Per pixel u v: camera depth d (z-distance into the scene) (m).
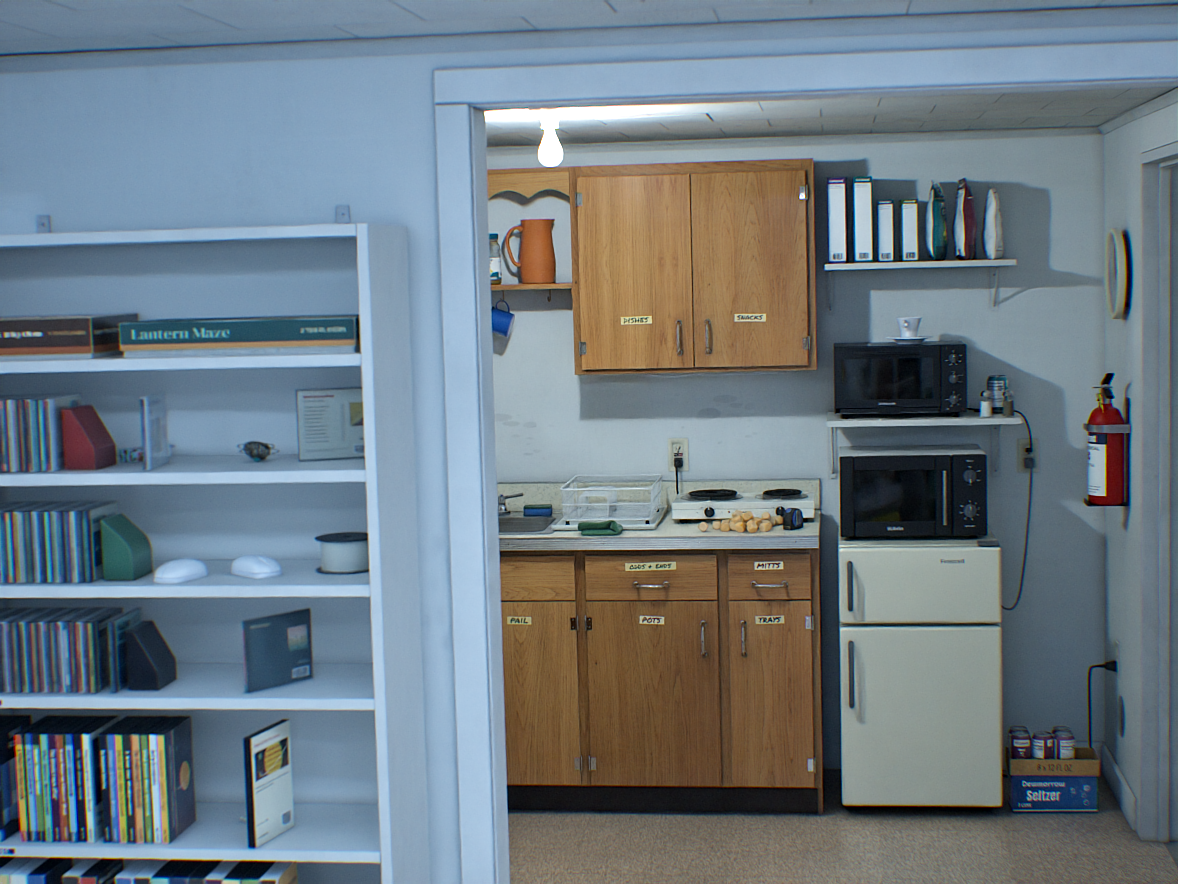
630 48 3.272
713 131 5.997
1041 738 5.931
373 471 3.083
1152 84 3.227
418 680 3.365
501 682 3.514
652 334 6.149
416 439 3.387
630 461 6.527
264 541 3.413
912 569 5.869
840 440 6.428
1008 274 6.303
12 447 3.189
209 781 3.471
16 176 3.435
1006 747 6.080
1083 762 5.909
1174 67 3.146
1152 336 5.495
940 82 3.197
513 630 6.010
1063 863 5.456
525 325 6.528
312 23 3.090
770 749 5.941
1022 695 6.432
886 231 6.158
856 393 6.335
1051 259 6.281
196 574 3.210
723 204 6.079
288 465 3.192
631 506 6.397
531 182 6.170
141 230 3.096
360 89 3.339
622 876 5.454
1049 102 5.168
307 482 3.392
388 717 3.137
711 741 5.963
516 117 5.201
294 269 3.358
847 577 5.858
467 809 3.427
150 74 3.385
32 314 3.428
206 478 3.122
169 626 3.452
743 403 6.458
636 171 6.124
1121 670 6.006
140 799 3.221
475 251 3.339
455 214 3.324
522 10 3.005
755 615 5.906
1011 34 3.188
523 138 6.082
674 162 6.409
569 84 3.277
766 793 6.042
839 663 6.502
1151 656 5.584
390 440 3.181
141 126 3.396
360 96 3.340
